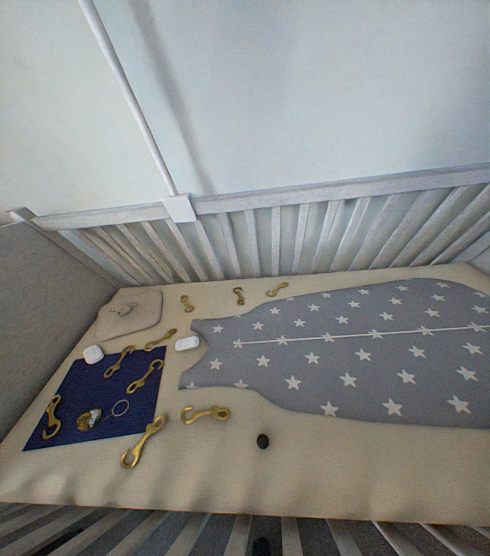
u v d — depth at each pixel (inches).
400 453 10.21
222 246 23.12
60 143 13.84
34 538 8.85
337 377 12.93
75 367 16.67
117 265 23.08
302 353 14.47
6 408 14.16
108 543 19.99
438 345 13.76
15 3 8.99
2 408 13.95
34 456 12.04
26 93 11.60
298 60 10.56
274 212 16.77
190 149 14.23
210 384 13.97
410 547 8.09
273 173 15.77
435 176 13.99
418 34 9.84
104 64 10.63
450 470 9.51
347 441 10.83
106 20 9.41
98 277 23.83
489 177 14.08
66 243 20.14
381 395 11.86
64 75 10.98
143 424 12.62
